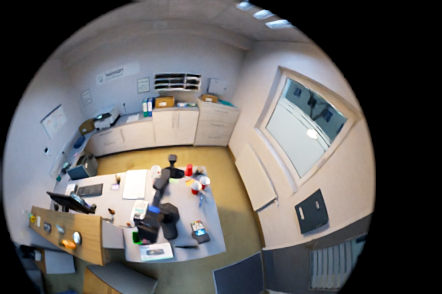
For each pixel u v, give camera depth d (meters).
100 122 1.319
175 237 0.761
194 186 0.964
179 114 1.648
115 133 1.635
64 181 0.830
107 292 0.334
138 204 0.829
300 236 0.662
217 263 1.235
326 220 0.305
